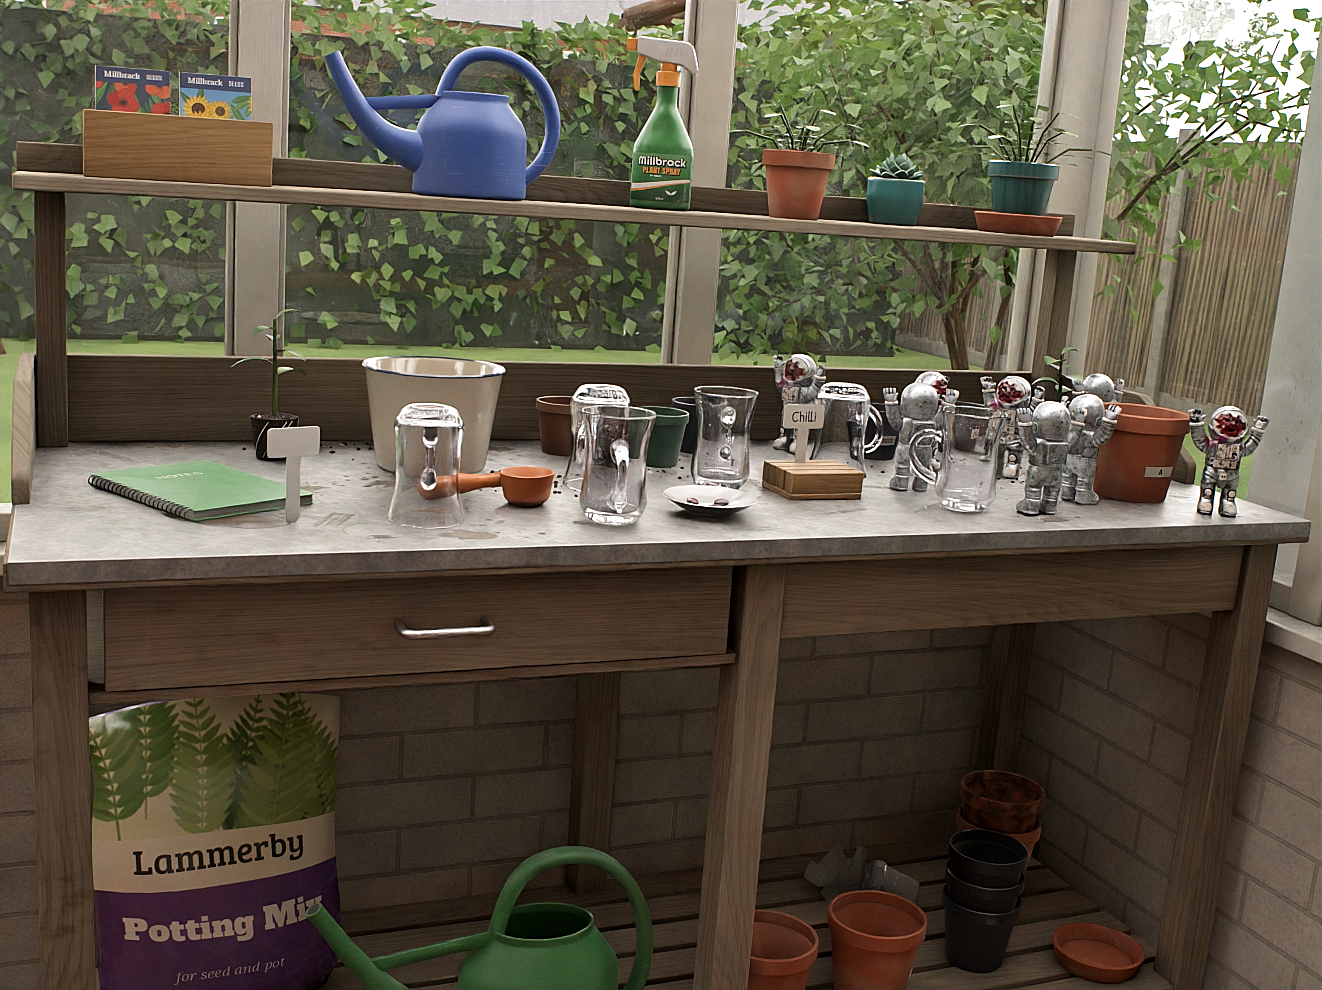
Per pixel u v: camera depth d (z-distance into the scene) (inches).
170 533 54.74
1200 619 81.81
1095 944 81.91
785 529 62.63
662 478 71.55
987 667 97.78
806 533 62.17
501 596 58.26
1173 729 83.95
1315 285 82.40
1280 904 76.41
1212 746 75.70
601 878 84.69
